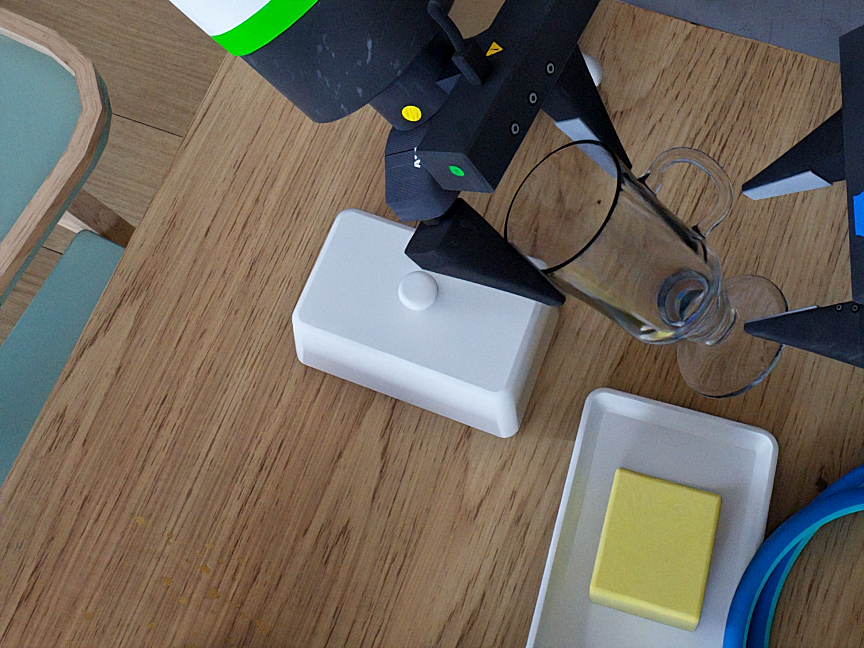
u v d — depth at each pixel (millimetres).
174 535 863
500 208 955
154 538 863
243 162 988
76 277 1421
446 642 820
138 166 1837
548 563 822
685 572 788
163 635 834
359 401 896
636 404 866
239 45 644
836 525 835
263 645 827
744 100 981
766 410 872
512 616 824
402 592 835
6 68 1034
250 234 960
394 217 958
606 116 744
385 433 884
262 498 870
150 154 1845
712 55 1001
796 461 855
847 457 854
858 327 663
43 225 962
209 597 843
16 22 1039
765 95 982
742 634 782
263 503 868
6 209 976
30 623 844
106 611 844
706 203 944
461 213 676
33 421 1349
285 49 637
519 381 849
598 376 891
